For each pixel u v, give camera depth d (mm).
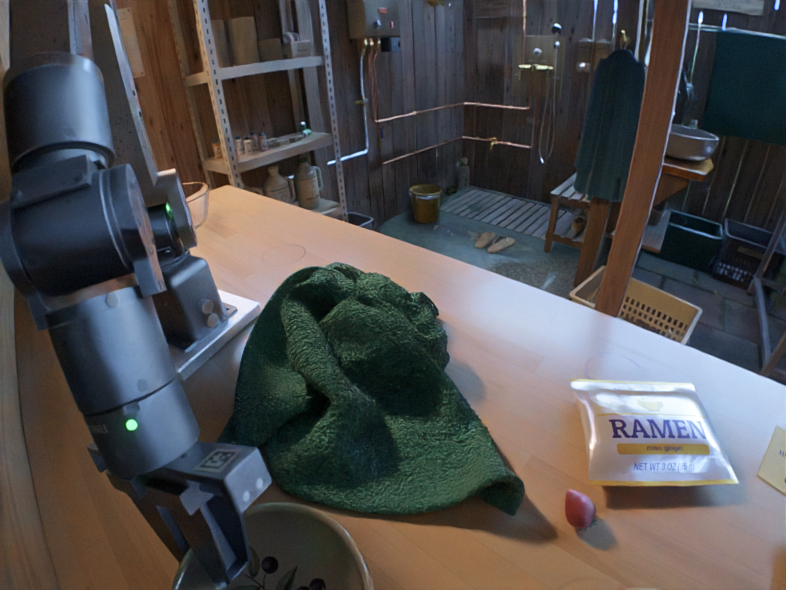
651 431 255
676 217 2237
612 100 1382
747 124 1649
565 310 439
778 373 1187
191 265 383
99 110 166
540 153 2782
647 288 1577
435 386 315
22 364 405
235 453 166
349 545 196
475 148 3208
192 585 182
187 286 379
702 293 1899
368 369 326
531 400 333
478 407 332
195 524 171
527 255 2288
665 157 1503
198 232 717
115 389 156
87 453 297
